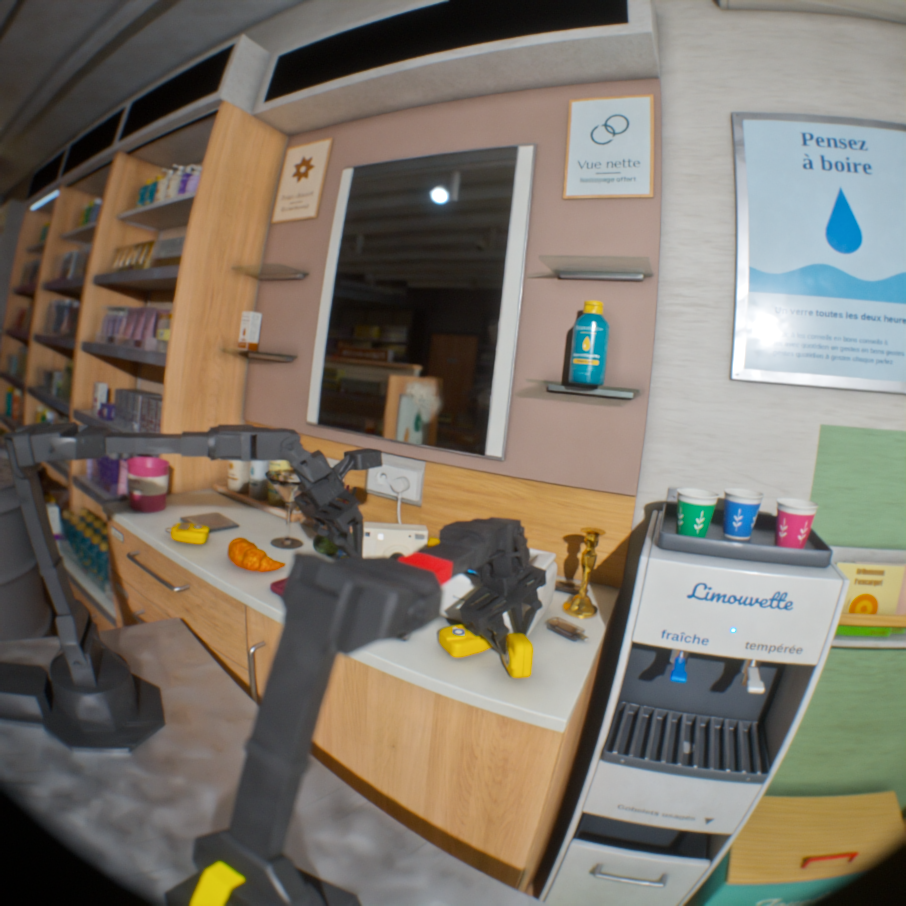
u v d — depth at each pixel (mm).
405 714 603
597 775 622
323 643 272
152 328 1344
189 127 1366
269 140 1393
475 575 746
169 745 424
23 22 1281
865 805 544
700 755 601
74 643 401
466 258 1134
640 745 646
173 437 521
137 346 1337
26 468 404
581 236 1037
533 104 1111
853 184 810
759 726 644
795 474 840
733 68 936
